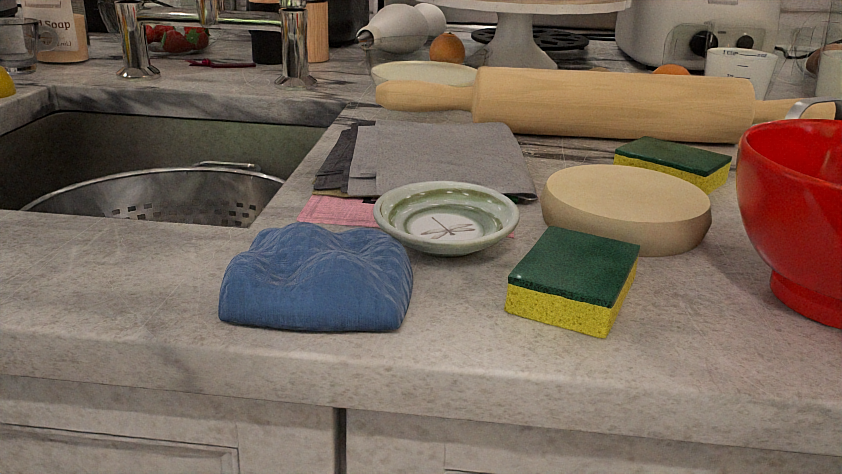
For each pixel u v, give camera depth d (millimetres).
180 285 414
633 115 673
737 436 345
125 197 790
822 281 369
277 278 379
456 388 352
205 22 833
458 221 486
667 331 385
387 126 647
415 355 357
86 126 862
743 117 668
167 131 853
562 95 673
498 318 392
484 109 679
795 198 357
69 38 920
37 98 811
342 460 430
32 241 460
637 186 516
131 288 409
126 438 414
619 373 349
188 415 401
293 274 380
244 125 839
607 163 640
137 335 365
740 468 374
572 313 378
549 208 497
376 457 398
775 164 366
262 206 806
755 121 691
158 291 407
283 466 409
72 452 434
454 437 387
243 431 401
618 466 382
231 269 372
